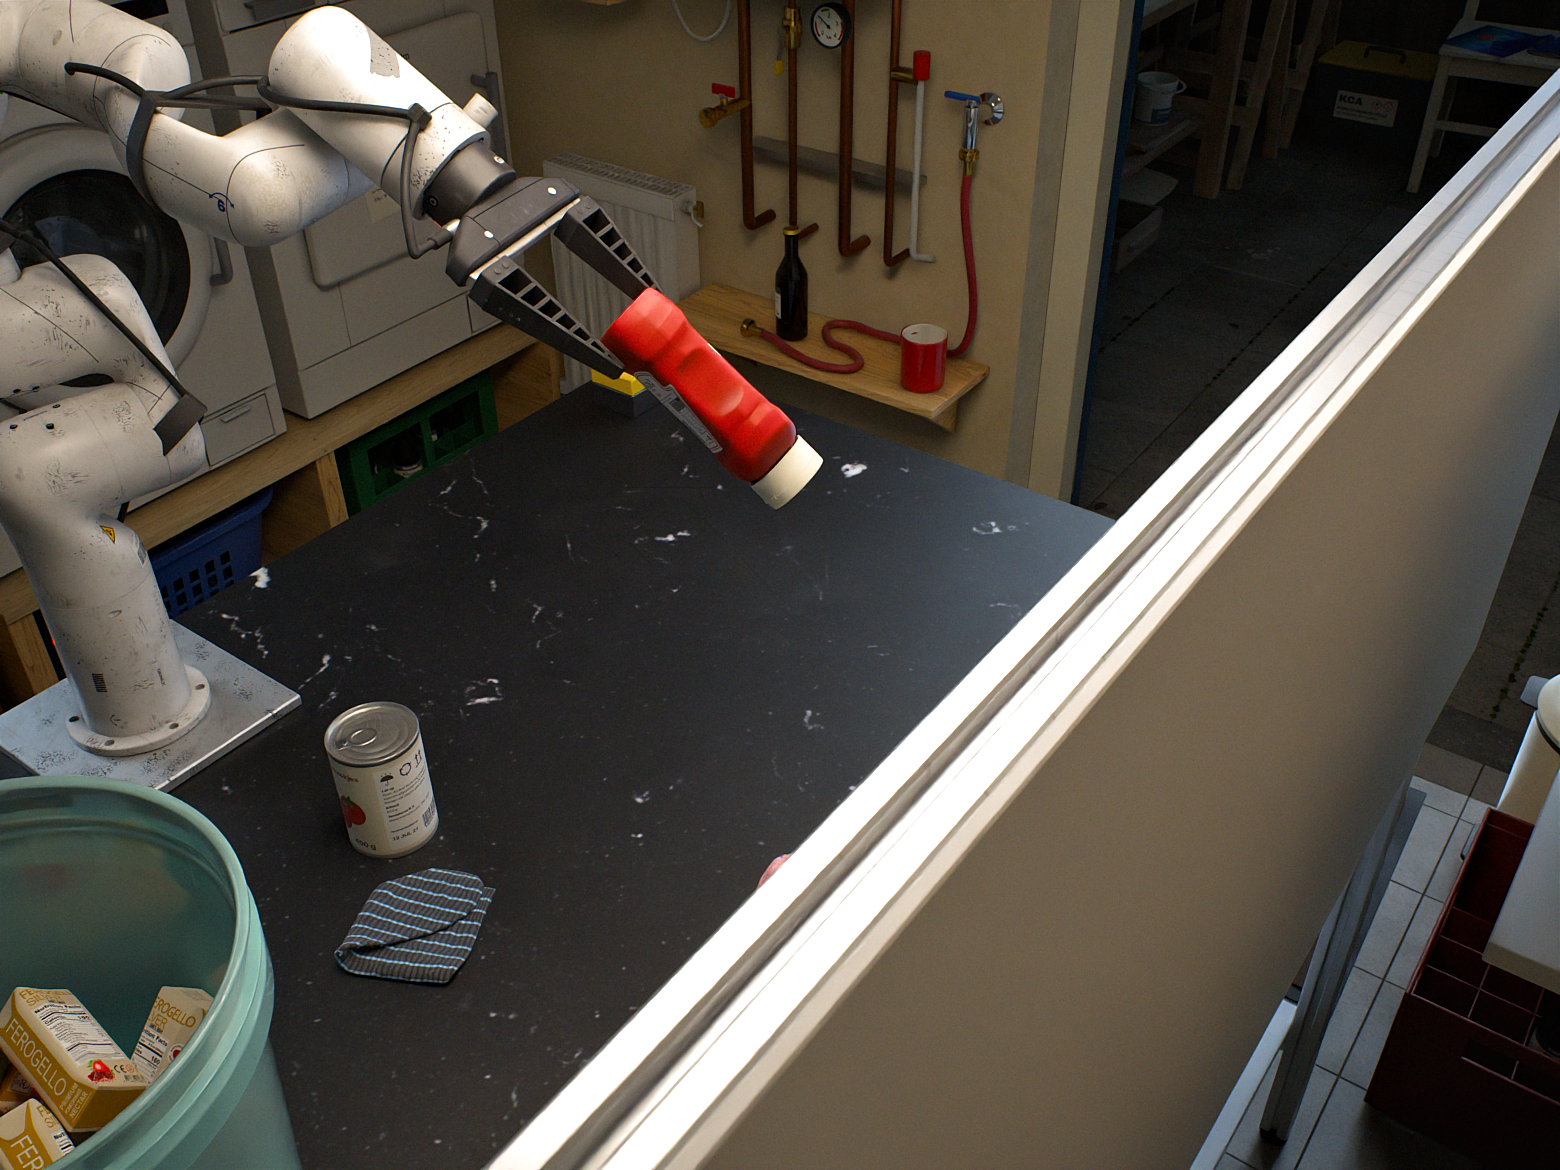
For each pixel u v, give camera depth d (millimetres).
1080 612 447
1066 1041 528
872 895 349
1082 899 474
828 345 2638
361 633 1463
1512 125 793
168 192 964
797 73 2511
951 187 2442
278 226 958
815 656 1431
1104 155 2376
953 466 1719
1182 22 5024
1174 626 449
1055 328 2577
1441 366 687
